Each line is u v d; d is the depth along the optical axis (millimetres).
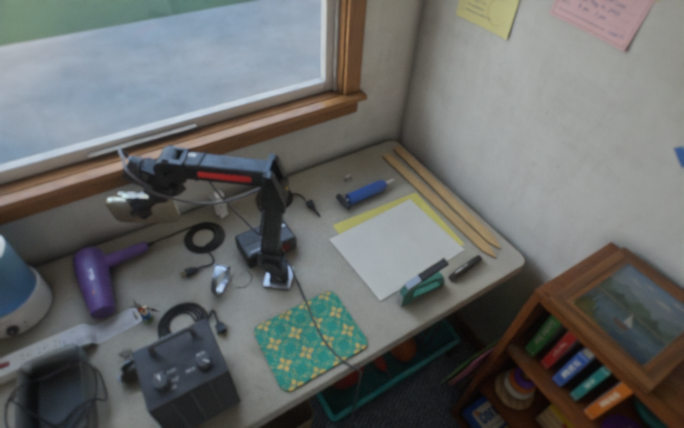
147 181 983
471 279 1317
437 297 1267
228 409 1022
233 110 1384
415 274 1320
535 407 1397
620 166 1056
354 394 1765
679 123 910
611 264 1053
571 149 1158
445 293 1278
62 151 1186
